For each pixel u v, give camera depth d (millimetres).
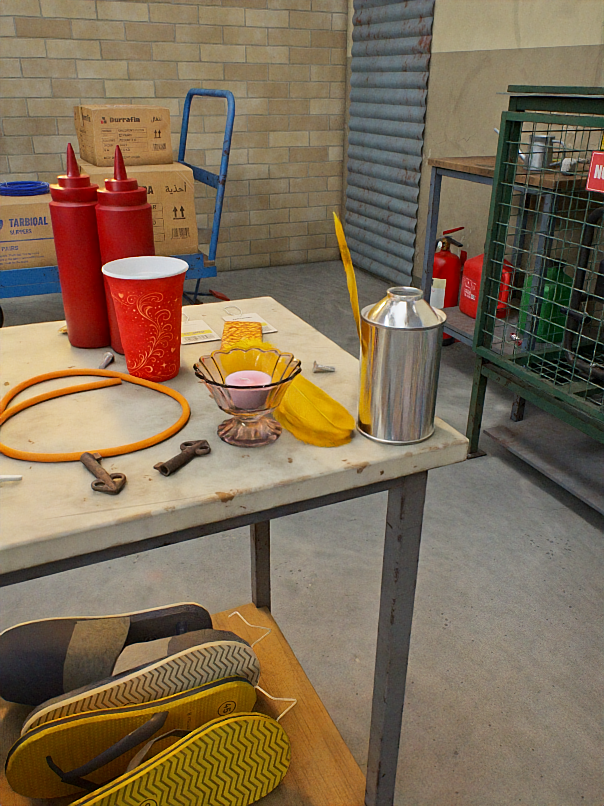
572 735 1186
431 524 1746
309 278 3895
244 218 3939
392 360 526
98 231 683
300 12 3617
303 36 3673
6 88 3204
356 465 528
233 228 3936
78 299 719
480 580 1552
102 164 2508
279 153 3873
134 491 490
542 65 2540
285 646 1023
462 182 3077
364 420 564
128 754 822
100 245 688
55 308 3336
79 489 491
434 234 2548
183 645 876
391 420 548
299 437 564
